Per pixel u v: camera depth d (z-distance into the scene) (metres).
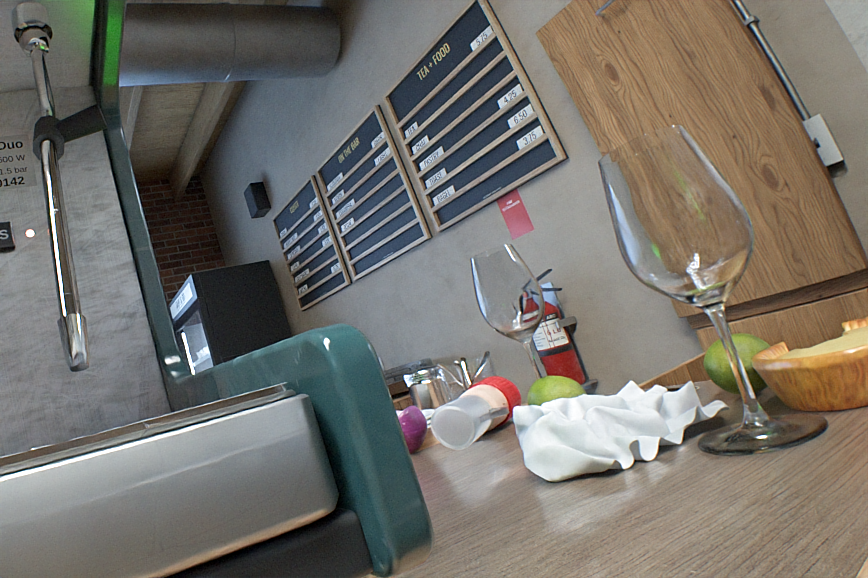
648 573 0.199
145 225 0.327
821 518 0.178
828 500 0.188
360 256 2.634
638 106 1.217
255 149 3.599
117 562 0.099
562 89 1.500
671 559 0.203
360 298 2.753
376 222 2.487
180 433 0.109
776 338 1.038
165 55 2.142
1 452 0.268
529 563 0.249
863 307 0.858
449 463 0.517
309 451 0.116
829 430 0.256
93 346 0.298
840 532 0.161
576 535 0.262
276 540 0.113
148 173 4.472
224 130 4.048
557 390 0.506
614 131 1.291
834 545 0.156
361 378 0.118
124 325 0.307
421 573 0.279
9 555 0.094
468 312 2.053
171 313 4.130
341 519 0.118
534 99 1.569
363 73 2.371
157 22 2.086
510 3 1.595
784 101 0.918
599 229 1.482
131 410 0.293
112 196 0.330
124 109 3.216
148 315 0.312
